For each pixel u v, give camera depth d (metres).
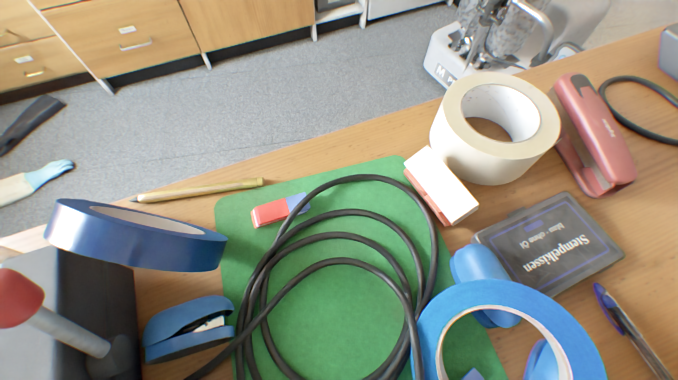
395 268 0.281
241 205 0.317
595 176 0.312
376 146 0.354
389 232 0.303
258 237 0.301
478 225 0.309
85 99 1.551
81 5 1.195
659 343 0.259
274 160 0.346
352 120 1.478
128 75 1.554
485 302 0.221
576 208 0.299
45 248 0.205
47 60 1.403
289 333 0.262
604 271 0.287
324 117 1.488
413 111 0.377
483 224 0.309
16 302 0.141
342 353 0.255
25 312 0.145
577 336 0.196
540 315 0.206
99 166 1.368
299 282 0.281
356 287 0.279
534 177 0.334
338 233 0.295
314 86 1.581
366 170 0.335
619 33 1.754
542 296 0.209
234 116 1.494
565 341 0.198
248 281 0.282
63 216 0.190
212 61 1.660
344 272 0.285
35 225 1.242
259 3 1.435
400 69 1.634
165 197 0.317
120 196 1.299
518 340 0.261
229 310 0.266
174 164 1.370
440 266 0.287
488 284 0.223
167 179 1.336
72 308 0.197
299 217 0.310
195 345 0.233
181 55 1.502
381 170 0.335
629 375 0.249
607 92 0.389
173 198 0.320
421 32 1.770
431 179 0.293
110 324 0.227
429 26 1.793
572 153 0.339
